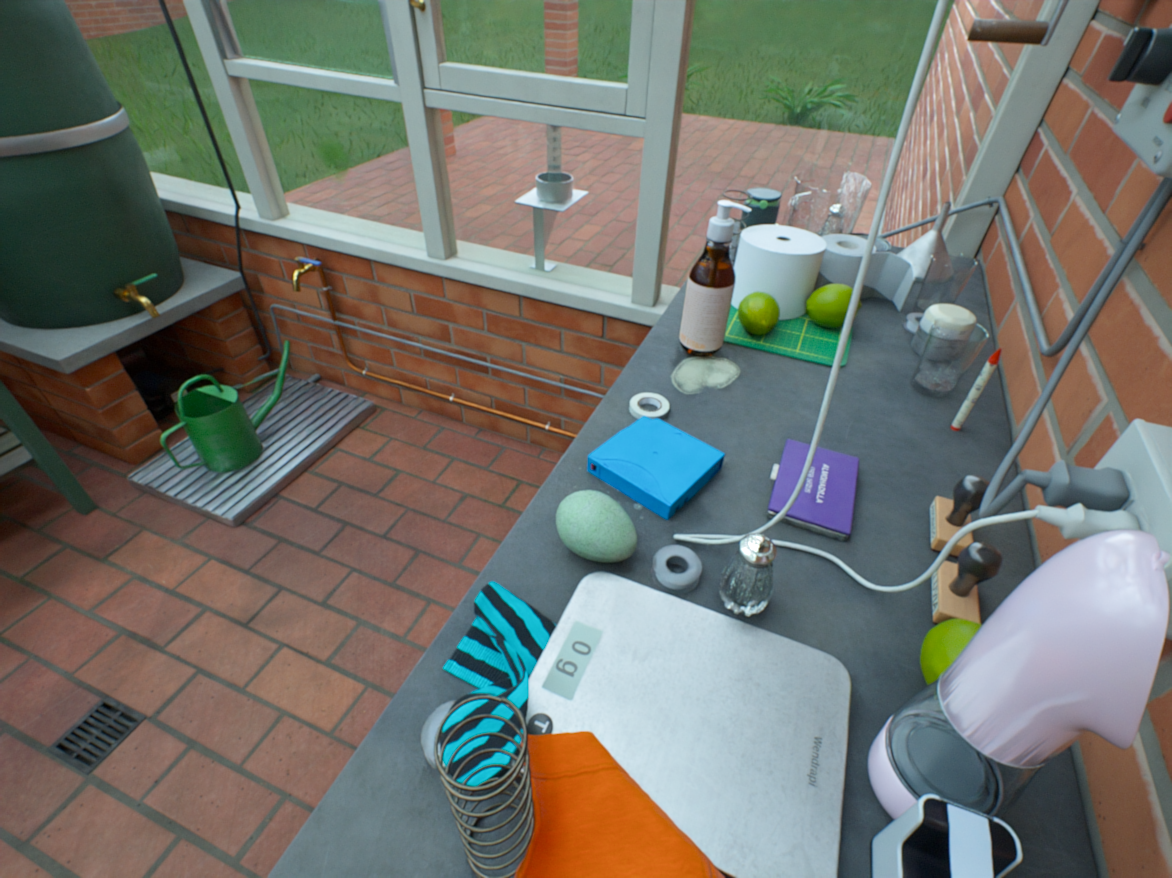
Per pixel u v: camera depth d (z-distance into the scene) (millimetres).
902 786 365
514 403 1877
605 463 606
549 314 1610
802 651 456
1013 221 965
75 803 1147
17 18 1327
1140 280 539
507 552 542
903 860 335
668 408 702
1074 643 252
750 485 619
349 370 2110
